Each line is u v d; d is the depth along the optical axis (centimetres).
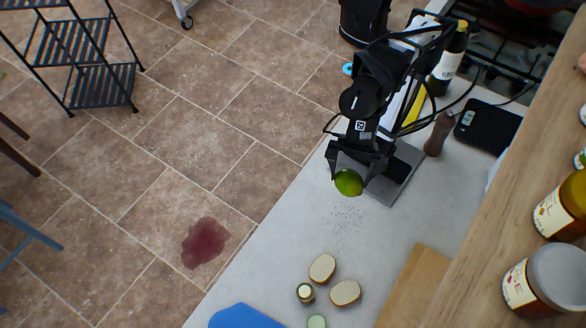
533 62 138.1
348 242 109.2
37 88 258.0
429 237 109.3
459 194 115.4
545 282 45.8
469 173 118.7
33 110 249.3
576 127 67.5
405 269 103.1
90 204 216.9
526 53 140.6
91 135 239.0
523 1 146.9
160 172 225.6
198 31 280.2
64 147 235.3
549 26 146.8
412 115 128.1
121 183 222.7
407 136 125.5
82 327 186.1
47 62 210.9
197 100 250.2
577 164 62.7
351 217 112.7
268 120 241.4
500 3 153.4
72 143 236.5
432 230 110.3
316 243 109.2
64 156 232.2
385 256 107.1
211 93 252.7
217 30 280.2
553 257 47.1
